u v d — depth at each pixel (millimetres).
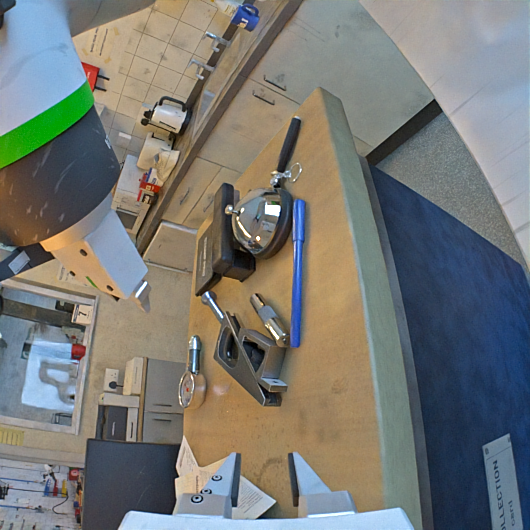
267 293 353
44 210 153
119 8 181
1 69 104
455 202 1217
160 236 2095
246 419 321
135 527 56
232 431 338
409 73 1132
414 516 166
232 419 346
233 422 342
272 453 269
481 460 324
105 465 456
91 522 395
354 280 246
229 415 354
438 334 382
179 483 425
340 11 931
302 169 358
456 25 202
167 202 1798
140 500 455
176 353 2243
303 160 361
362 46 1045
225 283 460
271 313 315
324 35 1013
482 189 1117
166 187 1788
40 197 148
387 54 1067
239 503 253
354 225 270
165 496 480
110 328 2060
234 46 1444
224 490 84
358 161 331
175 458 525
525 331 611
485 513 286
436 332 382
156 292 2373
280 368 293
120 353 2022
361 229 273
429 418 304
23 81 115
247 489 268
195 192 1764
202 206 1876
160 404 1629
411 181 1451
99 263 209
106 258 213
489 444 345
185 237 2115
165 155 1670
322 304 271
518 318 613
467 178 1186
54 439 1543
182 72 1678
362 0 332
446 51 208
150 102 1840
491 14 174
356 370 219
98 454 459
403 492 171
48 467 3869
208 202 1845
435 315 398
